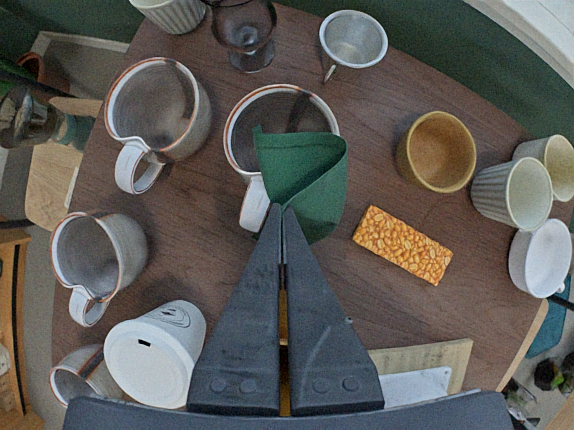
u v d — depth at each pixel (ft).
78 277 0.866
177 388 0.751
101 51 3.281
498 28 0.931
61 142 1.633
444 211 1.127
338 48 1.057
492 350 1.194
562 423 1.415
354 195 1.113
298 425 0.193
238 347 0.284
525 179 0.936
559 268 1.066
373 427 0.189
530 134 1.110
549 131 1.425
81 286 0.781
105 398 0.223
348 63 0.868
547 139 0.876
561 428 1.388
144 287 1.121
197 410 0.231
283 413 0.695
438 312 1.163
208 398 0.229
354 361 0.269
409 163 0.902
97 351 0.969
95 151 1.069
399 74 1.077
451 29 1.125
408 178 0.988
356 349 0.283
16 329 3.291
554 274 1.083
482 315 1.173
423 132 1.057
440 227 1.132
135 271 0.869
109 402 0.194
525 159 0.808
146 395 0.762
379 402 0.233
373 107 1.087
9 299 3.144
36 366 3.653
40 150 1.946
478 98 1.092
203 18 1.036
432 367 1.139
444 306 1.162
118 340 0.737
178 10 0.816
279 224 0.519
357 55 1.061
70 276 0.824
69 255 0.856
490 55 1.145
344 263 1.133
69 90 3.287
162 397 0.762
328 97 1.080
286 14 1.045
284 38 1.055
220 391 0.235
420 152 1.078
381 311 1.154
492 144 1.110
